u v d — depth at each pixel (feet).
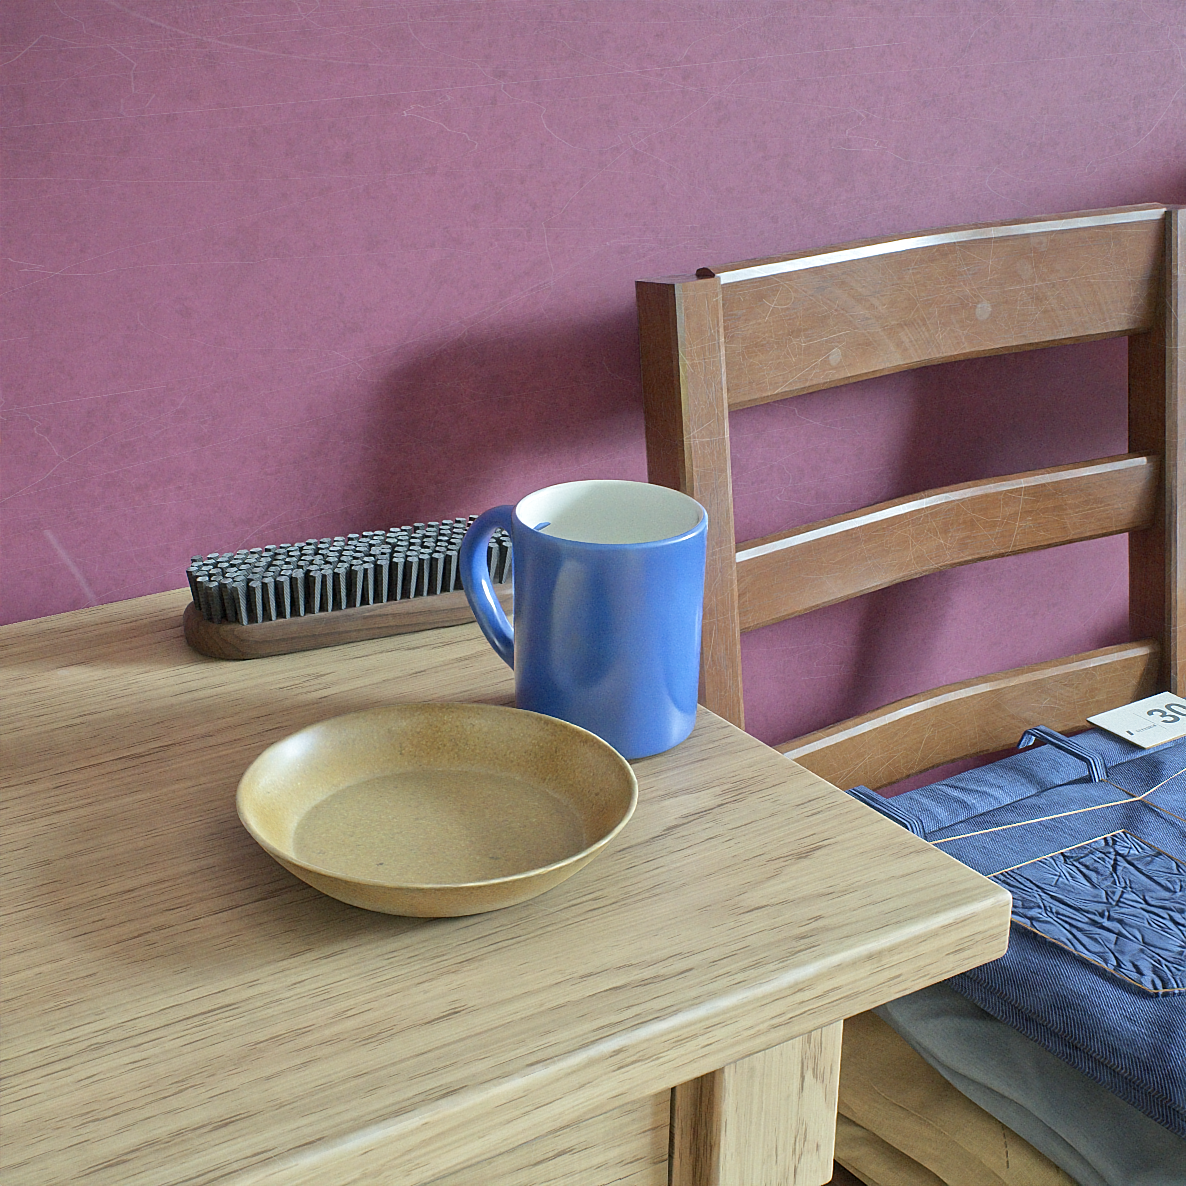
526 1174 2.393
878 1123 3.473
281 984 2.246
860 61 3.819
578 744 2.651
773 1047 2.504
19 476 3.160
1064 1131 3.150
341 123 3.272
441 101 3.359
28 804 2.621
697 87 3.633
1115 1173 3.064
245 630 3.027
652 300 3.478
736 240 3.790
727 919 2.385
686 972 2.280
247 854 2.510
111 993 2.225
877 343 3.788
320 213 3.302
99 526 3.262
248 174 3.212
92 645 3.090
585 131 3.532
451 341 3.517
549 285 3.592
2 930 2.341
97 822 2.580
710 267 3.503
